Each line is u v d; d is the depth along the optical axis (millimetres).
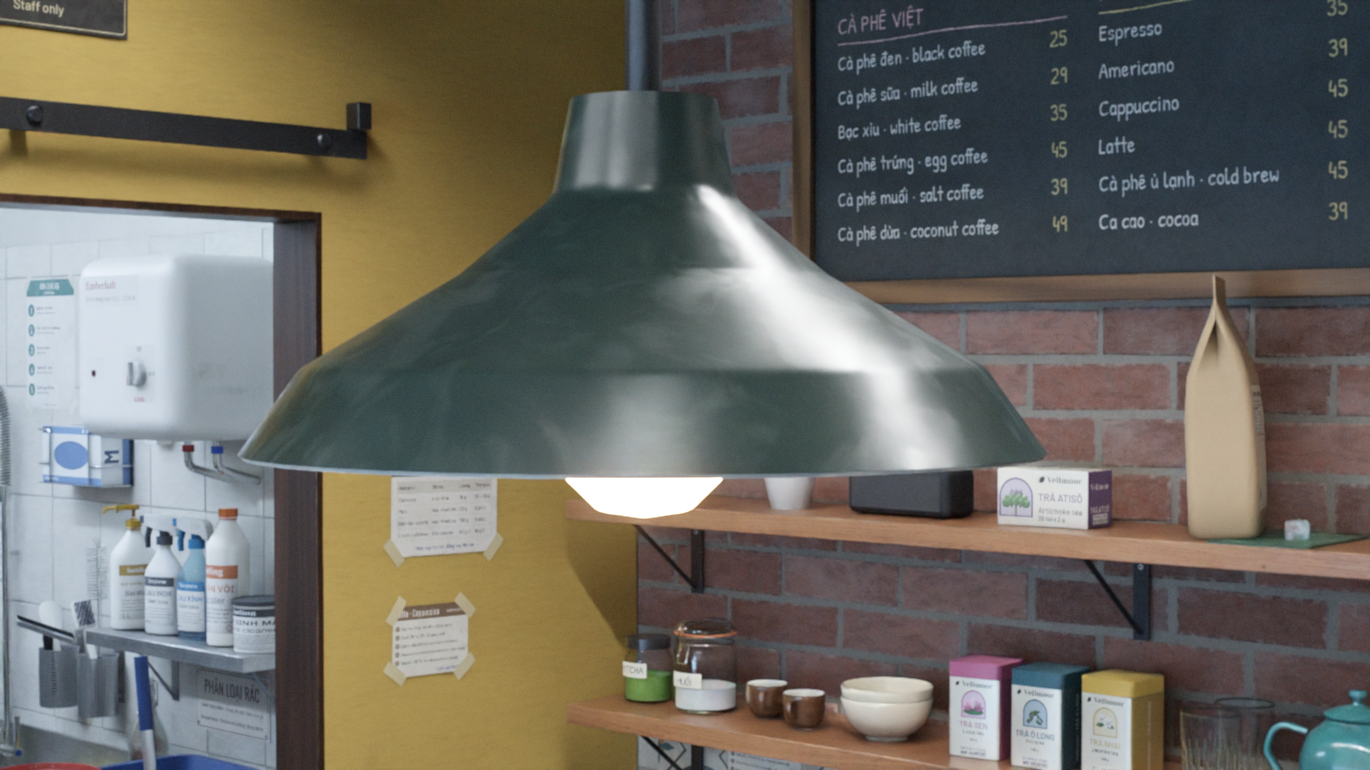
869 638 3029
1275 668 2588
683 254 601
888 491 2813
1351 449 2516
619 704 3139
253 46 2765
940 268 2921
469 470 534
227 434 3861
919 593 2964
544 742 3194
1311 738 2387
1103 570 2759
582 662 3256
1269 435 2590
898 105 2967
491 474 534
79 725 4524
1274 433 2585
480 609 3090
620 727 3066
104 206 2594
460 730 3062
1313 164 2534
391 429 554
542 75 3175
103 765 4433
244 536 3976
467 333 576
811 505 3017
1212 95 2627
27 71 2510
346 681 2898
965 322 2907
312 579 2863
